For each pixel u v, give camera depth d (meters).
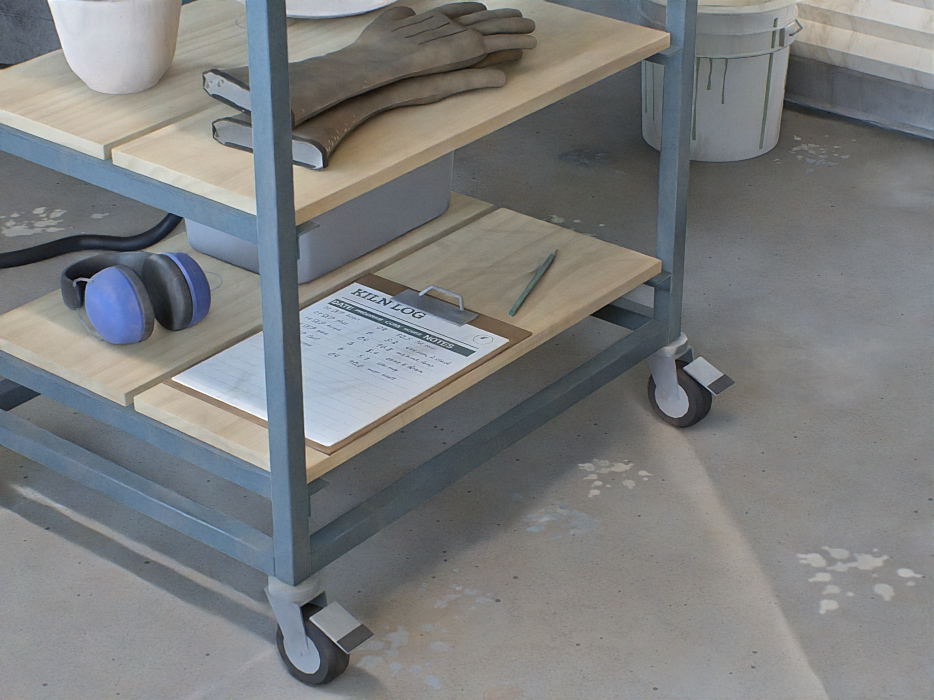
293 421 1.952
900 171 3.181
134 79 2.114
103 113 2.086
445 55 2.092
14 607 2.189
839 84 3.352
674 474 2.418
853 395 2.580
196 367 2.181
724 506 2.359
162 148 2.008
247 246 2.367
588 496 2.377
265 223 1.859
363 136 2.034
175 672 2.091
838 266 2.895
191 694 2.060
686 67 2.313
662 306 2.452
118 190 2.015
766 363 2.651
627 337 2.428
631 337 2.428
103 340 2.244
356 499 2.372
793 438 2.489
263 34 1.772
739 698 2.054
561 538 2.302
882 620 2.168
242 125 1.989
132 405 2.154
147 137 2.032
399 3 2.376
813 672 2.091
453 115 2.081
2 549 2.283
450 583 2.227
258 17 1.768
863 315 2.766
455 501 2.368
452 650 2.123
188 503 2.116
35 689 2.067
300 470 1.983
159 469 2.428
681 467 2.432
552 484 2.400
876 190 3.119
